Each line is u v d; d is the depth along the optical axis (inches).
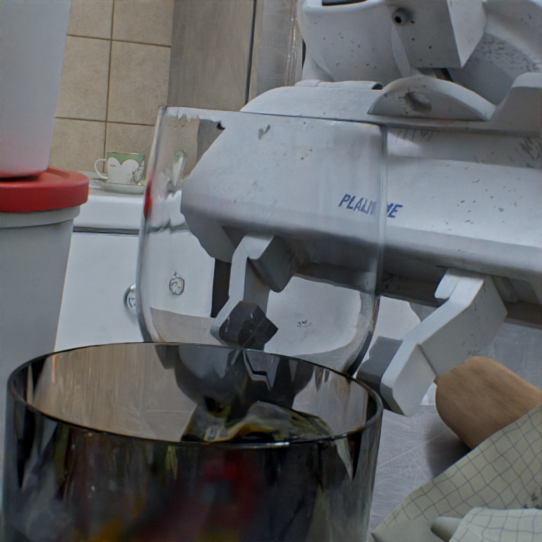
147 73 99.07
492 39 14.39
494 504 13.67
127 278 73.21
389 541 13.04
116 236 72.45
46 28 13.73
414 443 19.58
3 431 14.03
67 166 98.09
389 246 13.12
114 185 74.44
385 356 12.31
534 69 14.42
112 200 71.80
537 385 85.65
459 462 13.66
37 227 13.68
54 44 14.10
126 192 75.36
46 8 13.62
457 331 12.32
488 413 17.68
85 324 72.78
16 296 13.60
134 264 73.20
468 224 12.60
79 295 72.28
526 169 12.80
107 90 98.13
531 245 11.91
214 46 83.80
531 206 12.33
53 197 13.59
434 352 12.36
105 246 72.29
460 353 12.55
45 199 13.43
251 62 75.38
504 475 13.69
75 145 98.00
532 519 11.89
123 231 73.01
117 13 97.18
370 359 12.39
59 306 15.15
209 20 85.50
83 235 71.65
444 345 12.36
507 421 16.99
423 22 13.97
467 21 13.98
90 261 72.12
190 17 91.51
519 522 11.97
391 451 18.97
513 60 14.50
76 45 96.45
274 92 16.65
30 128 13.87
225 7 81.15
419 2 13.77
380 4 15.71
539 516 11.86
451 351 12.47
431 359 12.40
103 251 72.30
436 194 13.24
